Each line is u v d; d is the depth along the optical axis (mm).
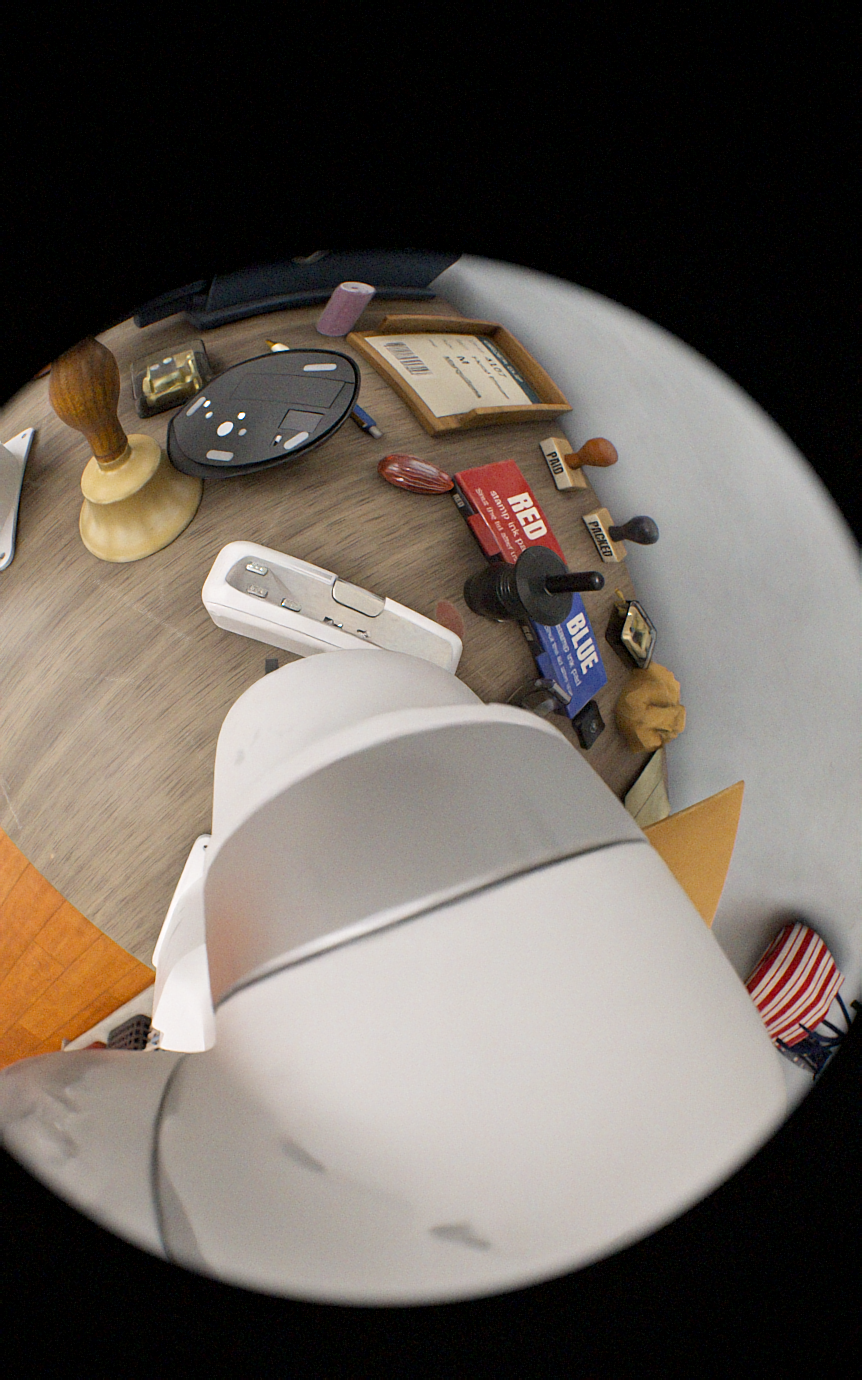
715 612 240
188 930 175
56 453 93
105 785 186
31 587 127
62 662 154
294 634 135
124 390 91
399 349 136
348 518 194
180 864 220
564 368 150
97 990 1046
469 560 232
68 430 87
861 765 113
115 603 158
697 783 404
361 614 138
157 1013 160
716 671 283
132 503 113
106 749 181
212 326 80
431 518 212
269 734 66
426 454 193
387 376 152
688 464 147
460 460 202
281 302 79
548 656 257
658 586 289
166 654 181
